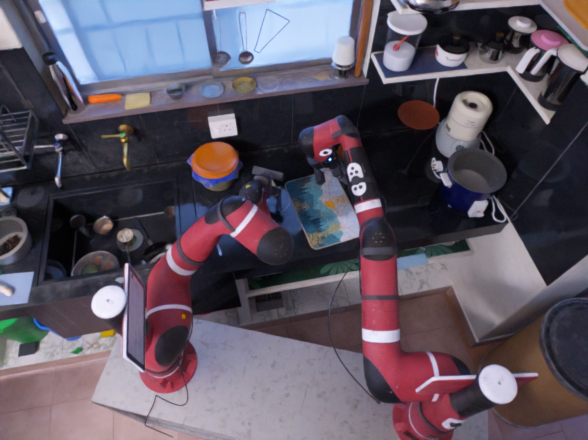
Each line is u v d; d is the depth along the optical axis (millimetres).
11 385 2089
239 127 1794
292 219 1725
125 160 1587
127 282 1079
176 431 1988
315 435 1387
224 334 1571
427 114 1737
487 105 1755
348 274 1965
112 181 1824
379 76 1710
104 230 1954
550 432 1994
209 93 1650
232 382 1477
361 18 1535
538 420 1844
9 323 1840
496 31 1631
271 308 2193
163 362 1233
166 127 1712
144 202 1922
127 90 1636
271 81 1693
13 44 1300
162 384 1418
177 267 1231
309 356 1529
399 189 1814
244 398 1448
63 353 2074
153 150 1807
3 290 1515
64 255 1786
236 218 1065
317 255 1635
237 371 1498
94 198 1829
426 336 2252
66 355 2069
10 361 2048
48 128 1594
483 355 2197
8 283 1555
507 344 1925
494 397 886
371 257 1181
